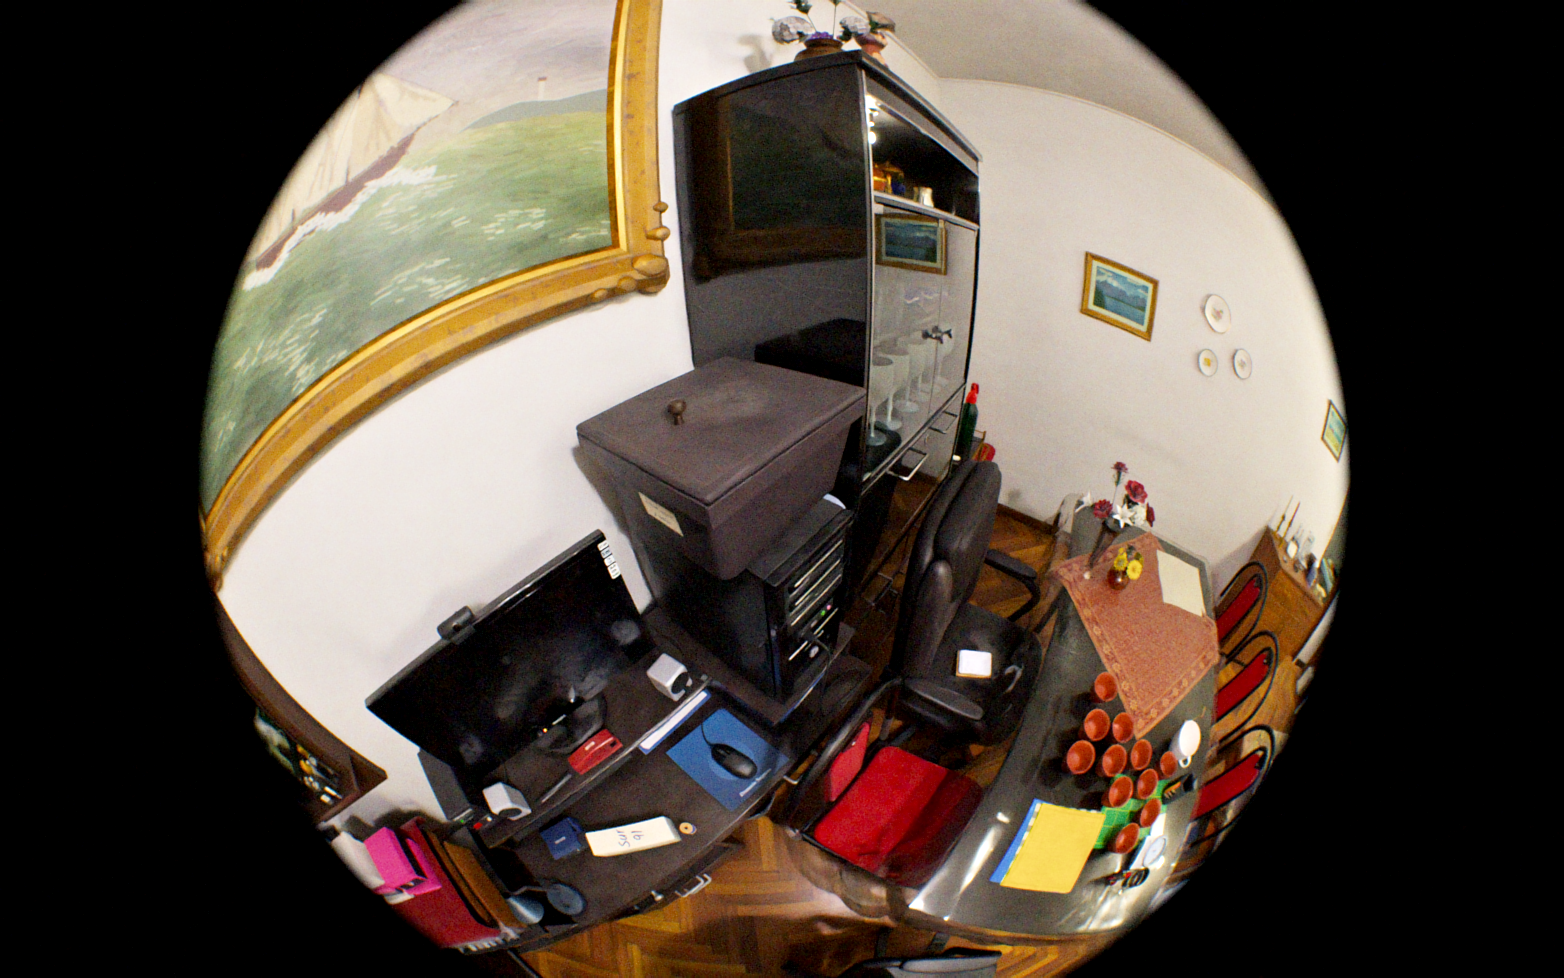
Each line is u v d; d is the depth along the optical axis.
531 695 0.550
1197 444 1.194
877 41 0.457
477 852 0.428
